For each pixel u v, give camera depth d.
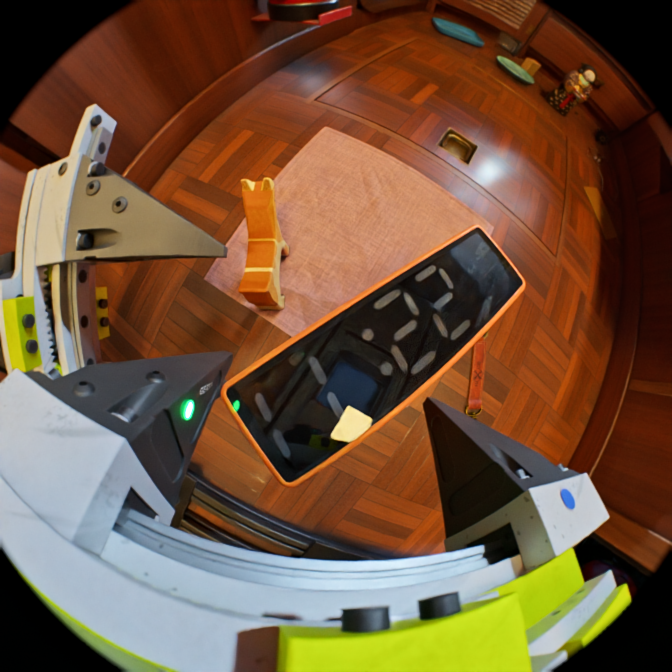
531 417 0.303
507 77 0.318
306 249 0.287
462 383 0.297
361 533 0.289
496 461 0.056
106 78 0.080
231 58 0.199
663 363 0.173
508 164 0.306
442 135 0.300
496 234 0.302
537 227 0.307
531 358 0.303
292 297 0.286
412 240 0.294
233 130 0.284
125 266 0.275
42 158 0.246
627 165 0.275
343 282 0.289
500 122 0.309
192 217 0.281
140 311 0.277
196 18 0.089
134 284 0.276
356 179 0.291
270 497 0.284
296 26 0.207
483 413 0.298
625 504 0.142
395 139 0.296
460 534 0.055
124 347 0.275
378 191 0.292
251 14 0.133
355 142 0.292
